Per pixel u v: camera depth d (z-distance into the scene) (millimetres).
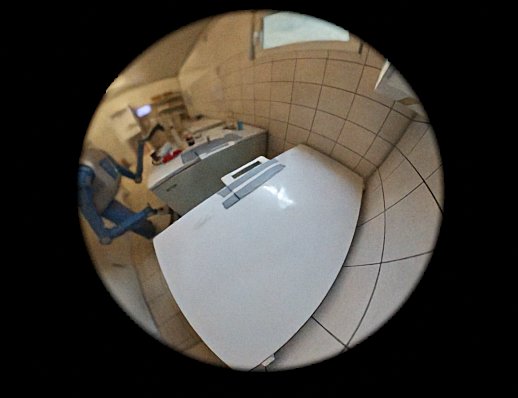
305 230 375
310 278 258
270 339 129
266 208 440
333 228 373
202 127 1329
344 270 277
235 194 475
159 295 546
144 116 1895
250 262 301
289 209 438
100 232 214
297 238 356
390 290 73
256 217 412
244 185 510
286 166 631
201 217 401
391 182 286
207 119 1730
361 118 417
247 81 800
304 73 461
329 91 451
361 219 414
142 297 433
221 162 920
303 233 368
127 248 724
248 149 1072
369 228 307
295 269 283
